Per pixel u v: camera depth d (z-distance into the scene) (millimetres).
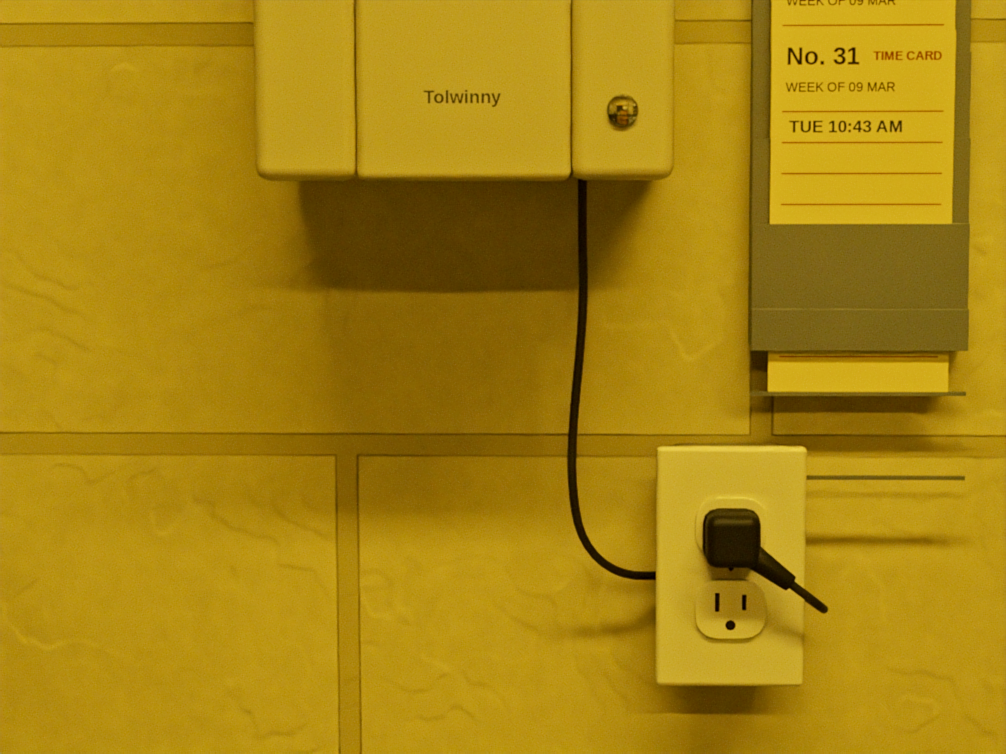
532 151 995
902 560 1142
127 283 1141
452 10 989
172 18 1124
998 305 1124
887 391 1109
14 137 1134
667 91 990
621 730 1159
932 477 1109
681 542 1094
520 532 1148
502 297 1134
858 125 1092
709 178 1122
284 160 1000
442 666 1159
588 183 1125
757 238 1100
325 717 1165
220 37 1124
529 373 1138
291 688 1164
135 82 1128
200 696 1166
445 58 991
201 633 1162
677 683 1103
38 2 1126
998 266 1121
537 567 1150
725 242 1126
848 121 1092
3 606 1165
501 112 993
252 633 1161
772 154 1096
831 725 1154
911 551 1141
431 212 1130
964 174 1096
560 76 990
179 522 1155
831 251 1100
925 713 1151
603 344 1135
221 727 1168
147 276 1140
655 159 993
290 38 993
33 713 1171
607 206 1126
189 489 1153
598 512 1145
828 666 1150
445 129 995
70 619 1164
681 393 1136
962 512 1137
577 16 988
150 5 1123
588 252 1129
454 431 1143
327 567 1155
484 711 1161
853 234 1098
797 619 1096
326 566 1155
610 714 1158
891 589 1144
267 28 993
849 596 1145
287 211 1133
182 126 1130
